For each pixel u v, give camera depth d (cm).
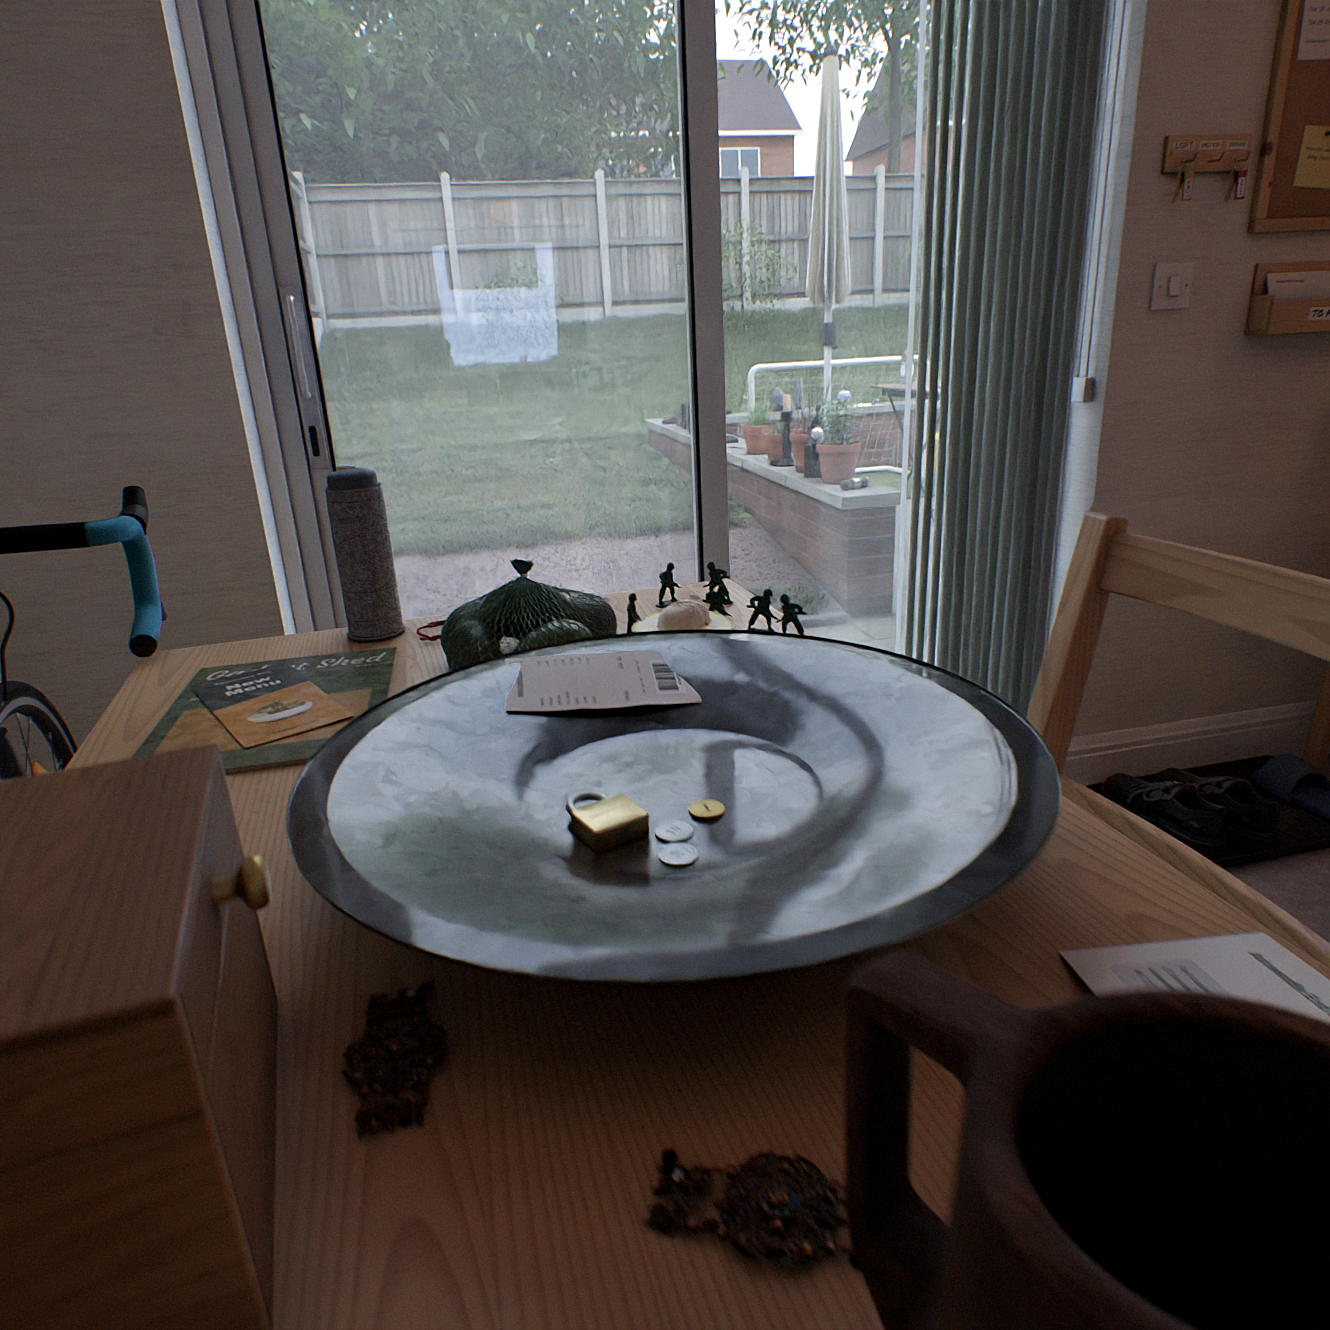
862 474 671.3
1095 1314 15.7
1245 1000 22.5
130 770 42.5
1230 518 203.1
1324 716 213.0
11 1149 27.1
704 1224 36.5
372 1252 36.2
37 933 30.8
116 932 30.7
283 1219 37.8
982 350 178.3
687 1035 46.5
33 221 138.0
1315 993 44.3
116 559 155.2
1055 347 179.8
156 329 145.9
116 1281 29.7
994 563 190.8
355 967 52.8
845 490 348.9
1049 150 166.6
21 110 133.5
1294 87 174.2
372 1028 47.3
